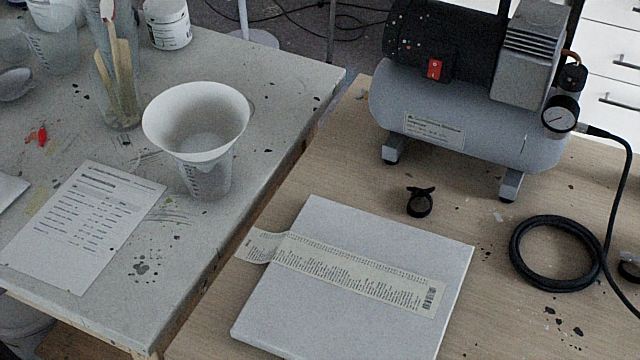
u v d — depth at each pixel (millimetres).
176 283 897
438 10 883
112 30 1024
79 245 939
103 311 869
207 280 1060
